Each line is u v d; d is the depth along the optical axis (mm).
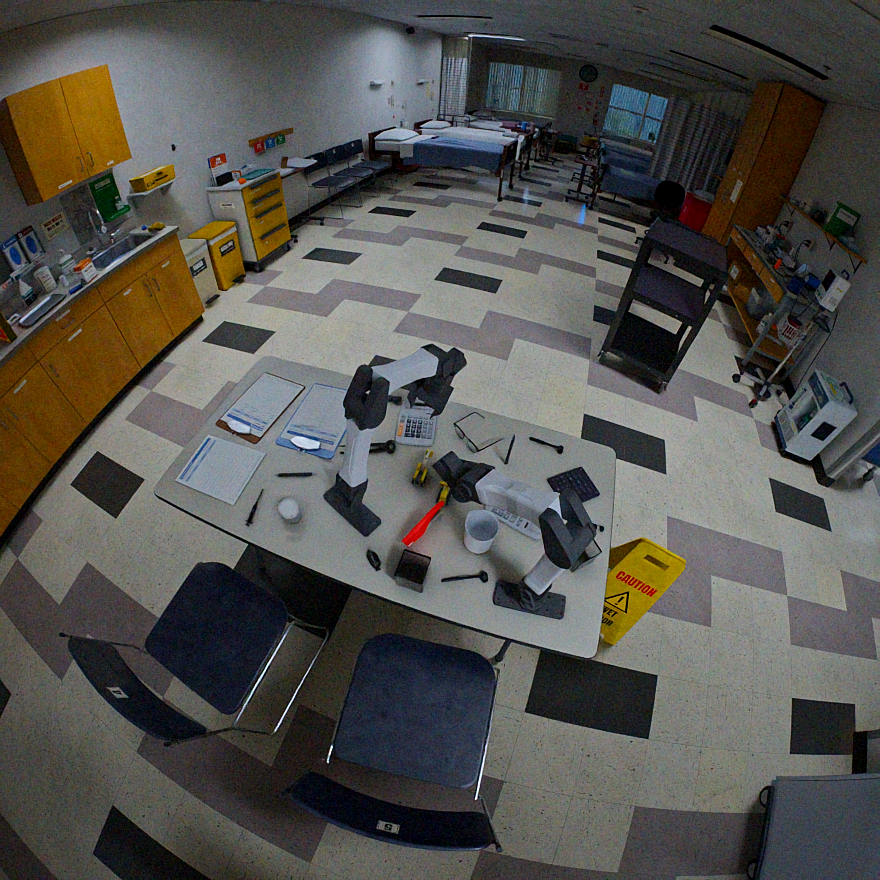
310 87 3378
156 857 847
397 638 1209
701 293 2415
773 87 2332
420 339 2847
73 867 676
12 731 966
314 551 1053
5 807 709
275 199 3195
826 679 1382
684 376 2829
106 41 1248
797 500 2130
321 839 1040
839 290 1790
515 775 1248
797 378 2738
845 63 1002
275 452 1252
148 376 2508
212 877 855
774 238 2993
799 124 2354
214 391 2430
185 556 1716
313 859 983
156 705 812
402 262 3630
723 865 903
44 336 1572
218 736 1237
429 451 1235
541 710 1416
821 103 2051
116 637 1407
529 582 867
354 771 1229
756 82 2827
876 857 376
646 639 1604
